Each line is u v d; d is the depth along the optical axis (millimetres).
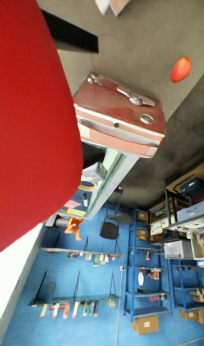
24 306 1617
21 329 1527
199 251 1654
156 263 2798
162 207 2557
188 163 1654
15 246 1398
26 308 1618
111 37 178
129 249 2638
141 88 228
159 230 2326
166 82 219
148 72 209
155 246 2983
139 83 222
